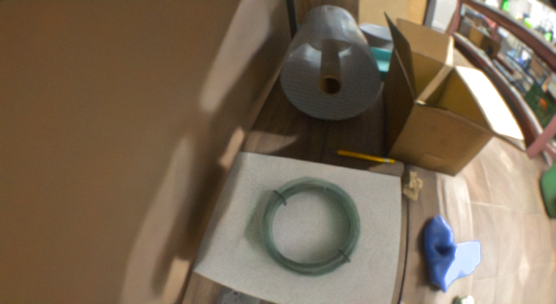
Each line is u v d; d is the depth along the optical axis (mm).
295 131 411
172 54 190
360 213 218
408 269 226
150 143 197
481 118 190
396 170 323
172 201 252
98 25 79
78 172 108
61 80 69
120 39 112
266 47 470
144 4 114
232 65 335
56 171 83
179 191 266
